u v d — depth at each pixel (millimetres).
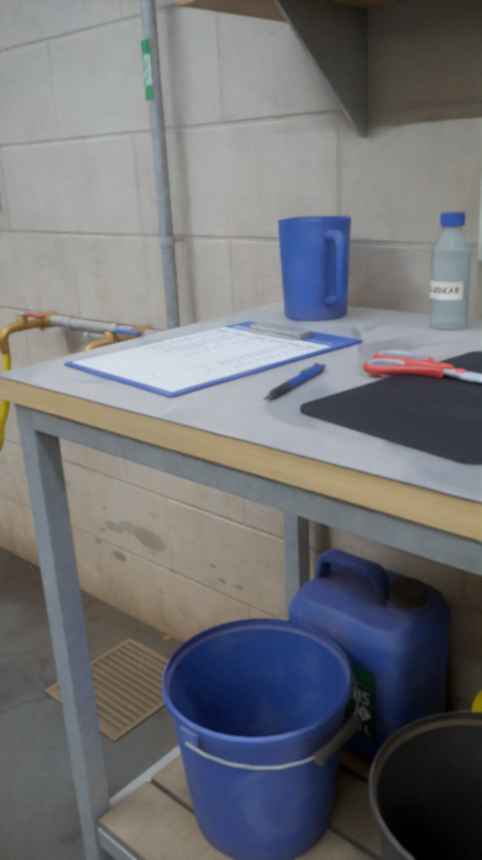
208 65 1329
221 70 1314
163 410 757
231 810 1018
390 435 643
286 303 1163
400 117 1118
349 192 1212
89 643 1912
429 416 685
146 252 1575
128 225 1589
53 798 1442
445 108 1070
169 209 1438
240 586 1674
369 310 1203
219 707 1208
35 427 925
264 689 1222
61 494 981
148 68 1352
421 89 1085
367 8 1103
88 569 2104
